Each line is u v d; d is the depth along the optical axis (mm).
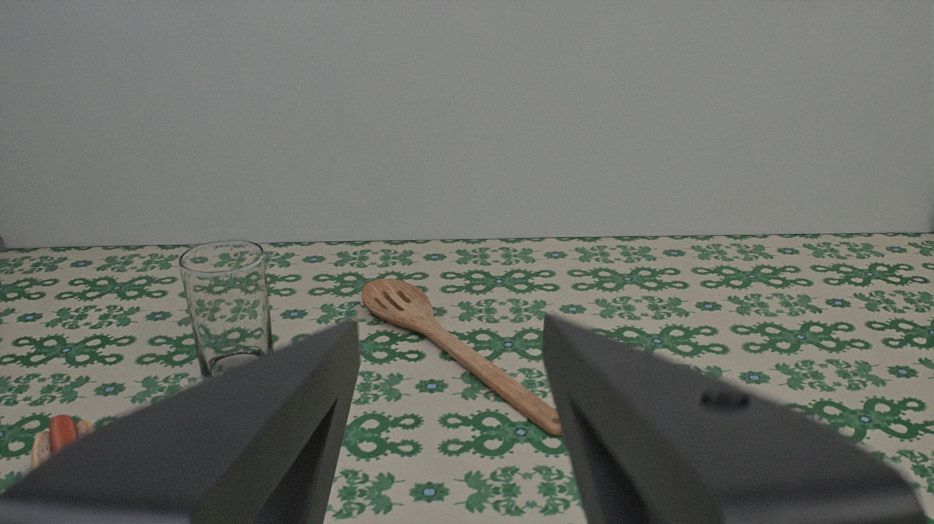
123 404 659
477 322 788
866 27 883
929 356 714
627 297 834
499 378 674
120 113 907
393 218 970
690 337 755
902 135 937
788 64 900
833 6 873
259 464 90
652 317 793
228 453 83
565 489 560
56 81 889
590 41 886
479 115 919
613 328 774
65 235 969
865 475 74
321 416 119
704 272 889
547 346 142
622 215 974
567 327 133
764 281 866
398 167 943
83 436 86
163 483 76
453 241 978
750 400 95
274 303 830
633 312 804
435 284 868
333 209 963
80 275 898
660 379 105
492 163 944
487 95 910
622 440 100
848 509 70
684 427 89
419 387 683
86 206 954
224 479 79
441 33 880
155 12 861
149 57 882
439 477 574
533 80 904
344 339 133
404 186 953
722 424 89
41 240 971
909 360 708
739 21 879
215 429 90
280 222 968
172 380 694
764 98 917
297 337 763
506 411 649
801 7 873
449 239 983
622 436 100
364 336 764
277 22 870
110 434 87
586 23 878
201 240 976
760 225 983
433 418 641
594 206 969
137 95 899
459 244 969
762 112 924
